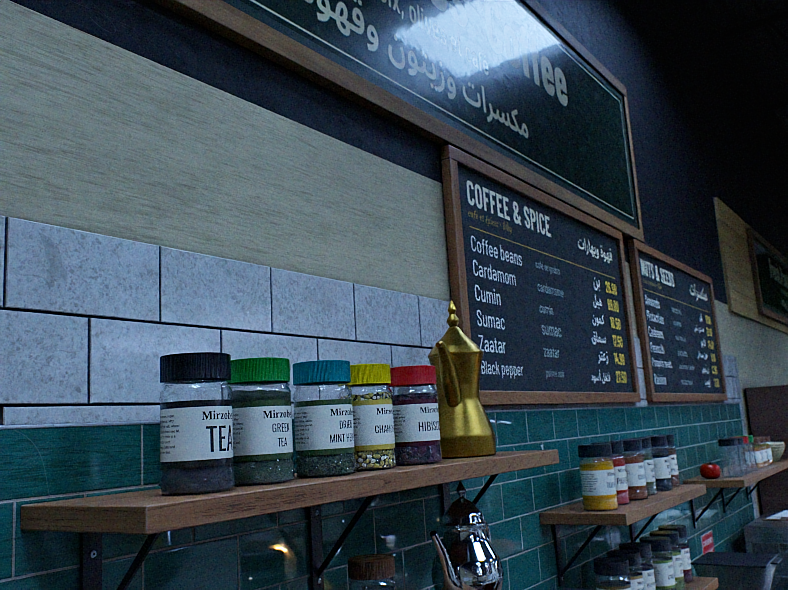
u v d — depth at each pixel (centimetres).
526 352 181.5
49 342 84.8
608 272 237.7
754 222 481.4
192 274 102.8
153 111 102.4
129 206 97.0
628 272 258.7
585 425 206.1
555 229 207.6
